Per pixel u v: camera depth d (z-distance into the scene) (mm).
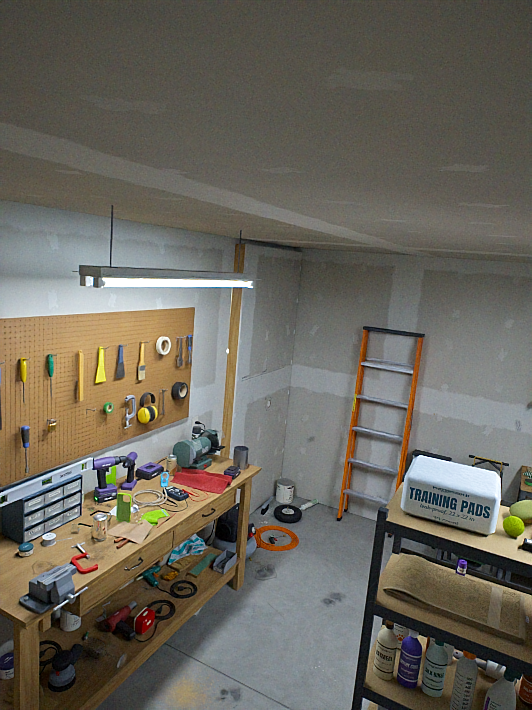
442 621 1679
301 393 4939
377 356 4540
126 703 2591
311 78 483
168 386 3370
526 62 409
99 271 1924
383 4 340
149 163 1008
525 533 1677
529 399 4006
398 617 1702
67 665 2334
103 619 2800
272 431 4776
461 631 1639
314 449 4944
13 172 1303
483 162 762
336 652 3057
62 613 2681
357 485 4777
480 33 368
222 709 2603
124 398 3008
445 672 1769
